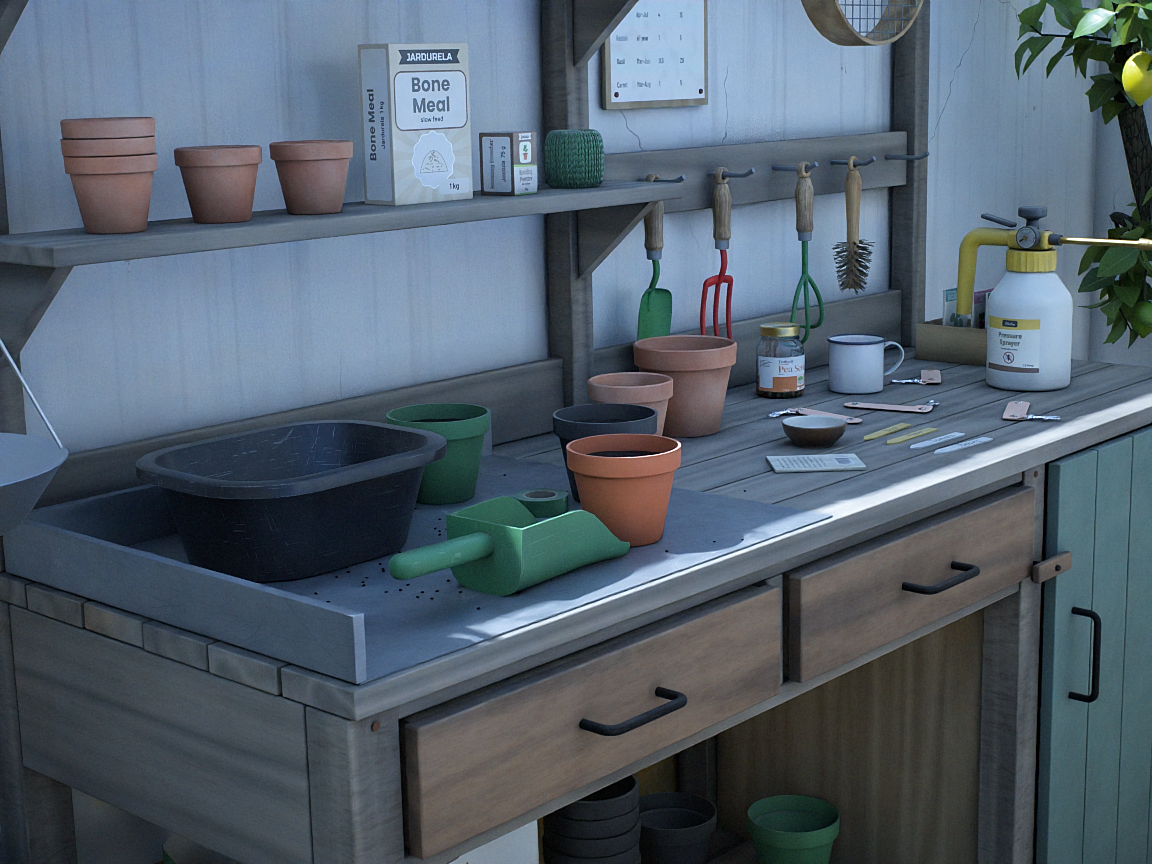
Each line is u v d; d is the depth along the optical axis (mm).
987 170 3292
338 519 1751
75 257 1636
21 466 1581
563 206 2124
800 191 2683
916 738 2481
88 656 1697
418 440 1882
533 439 2386
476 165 2303
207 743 1586
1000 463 2205
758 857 2491
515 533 1653
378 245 2193
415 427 1996
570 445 1864
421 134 2024
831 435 2278
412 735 1488
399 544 1836
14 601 1776
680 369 2333
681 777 2764
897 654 2480
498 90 2317
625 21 2466
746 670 1830
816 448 2293
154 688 1629
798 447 2301
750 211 2758
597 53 2452
